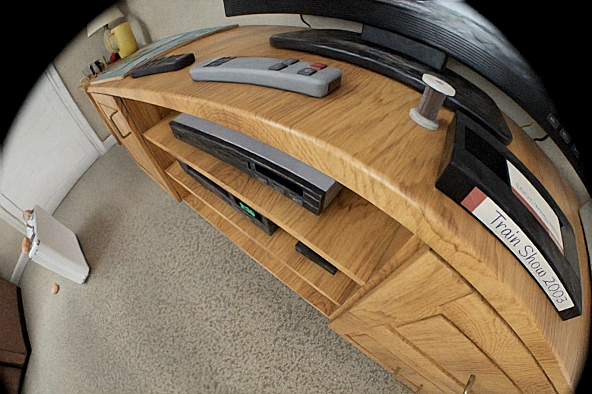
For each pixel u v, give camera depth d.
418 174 0.116
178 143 0.411
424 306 0.181
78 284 0.743
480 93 0.169
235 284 0.737
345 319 0.417
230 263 0.764
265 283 0.737
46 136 0.583
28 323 0.643
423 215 0.111
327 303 0.616
